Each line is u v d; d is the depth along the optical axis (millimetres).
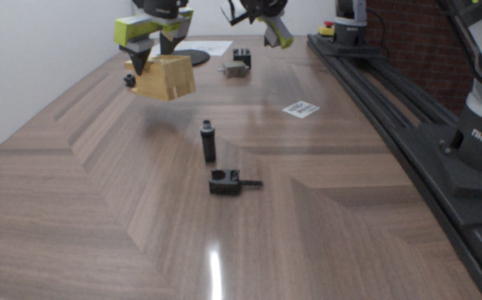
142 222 294
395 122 399
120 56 893
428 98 488
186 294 225
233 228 289
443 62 1655
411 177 342
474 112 257
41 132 465
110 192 333
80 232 278
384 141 422
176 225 291
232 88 611
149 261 253
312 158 391
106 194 330
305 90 601
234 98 565
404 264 242
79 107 551
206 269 247
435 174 285
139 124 480
